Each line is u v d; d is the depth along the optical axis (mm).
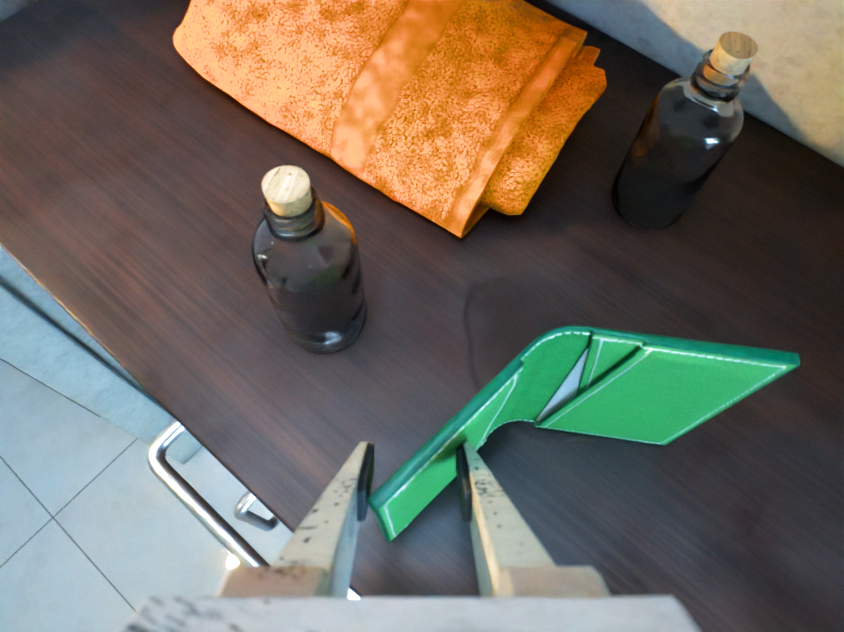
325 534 113
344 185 312
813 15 288
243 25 308
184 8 368
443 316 280
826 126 322
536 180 280
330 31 299
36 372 565
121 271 285
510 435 256
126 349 268
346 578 124
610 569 234
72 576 872
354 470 150
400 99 288
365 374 266
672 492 248
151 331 272
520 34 301
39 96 333
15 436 960
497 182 282
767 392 268
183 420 255
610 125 336
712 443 257
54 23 359
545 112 284
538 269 293
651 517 243
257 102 314
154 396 259
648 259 297
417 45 289
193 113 330
